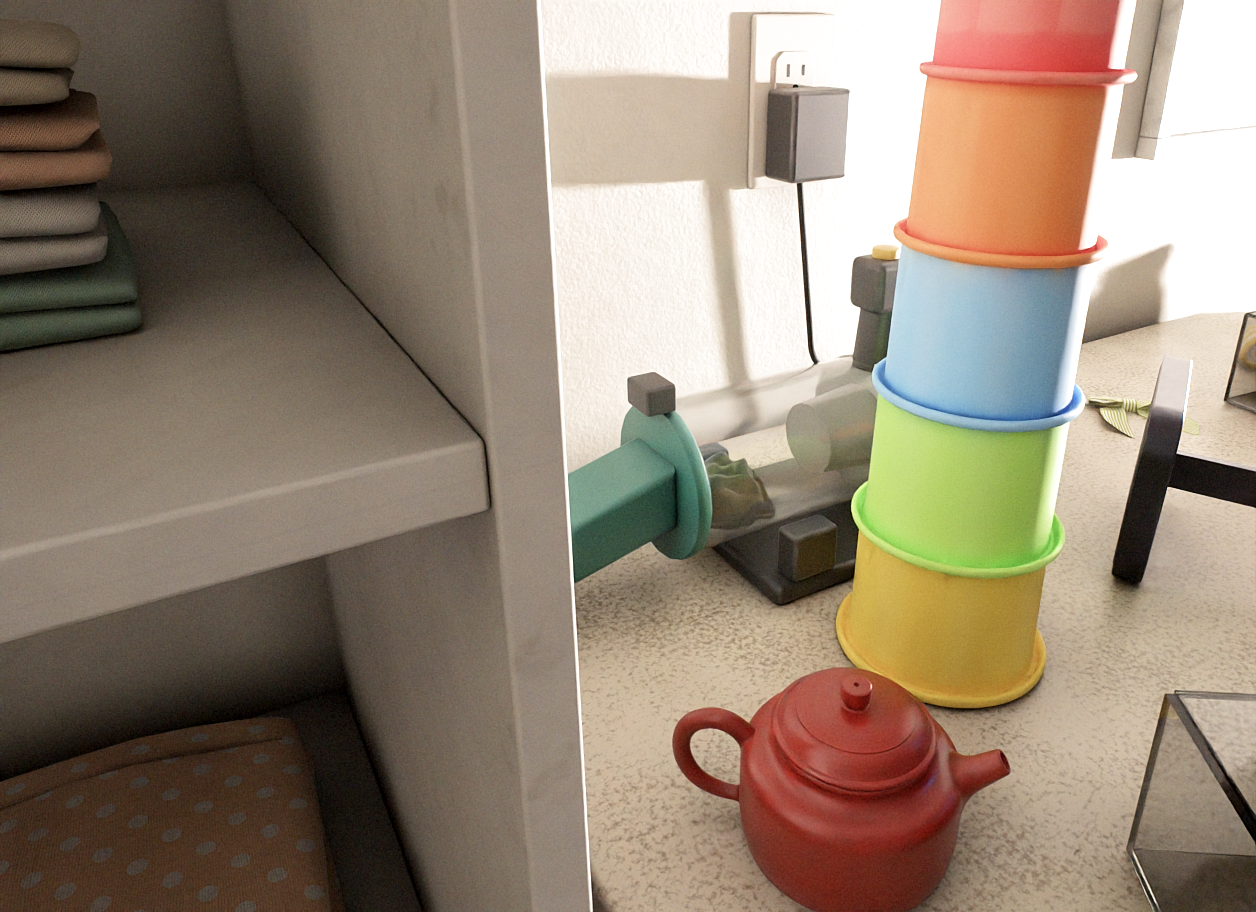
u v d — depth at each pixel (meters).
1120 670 0.435
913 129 0.692
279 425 0.179
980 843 0.345
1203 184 0.913
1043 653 0.437
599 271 0.593
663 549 0.500
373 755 0.496
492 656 0.203
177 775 0.426
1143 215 0.879
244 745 0.452
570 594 0.192
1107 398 0.716
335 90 0.233
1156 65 0.806
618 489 0.461
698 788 0.370
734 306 0.659
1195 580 0.504
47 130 0.211
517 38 0.149
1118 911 0.318
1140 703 0.414
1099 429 0.689
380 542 0.318
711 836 0.348
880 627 0.423
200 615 0.512
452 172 0.158
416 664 0.301
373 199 0.218
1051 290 0.350
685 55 0.574
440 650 0.258
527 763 0.201
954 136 0.344
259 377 0.203
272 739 0.460
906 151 0.696
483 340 0.164
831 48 0.624
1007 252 0.345
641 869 0.335
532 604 0.188
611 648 0.453
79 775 0.423
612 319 0.610
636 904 0.322
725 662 0.442
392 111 0.186
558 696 0.200
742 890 0.327
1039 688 0.424
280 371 0.206
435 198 0.171
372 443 0.171
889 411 0.398
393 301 0.221
